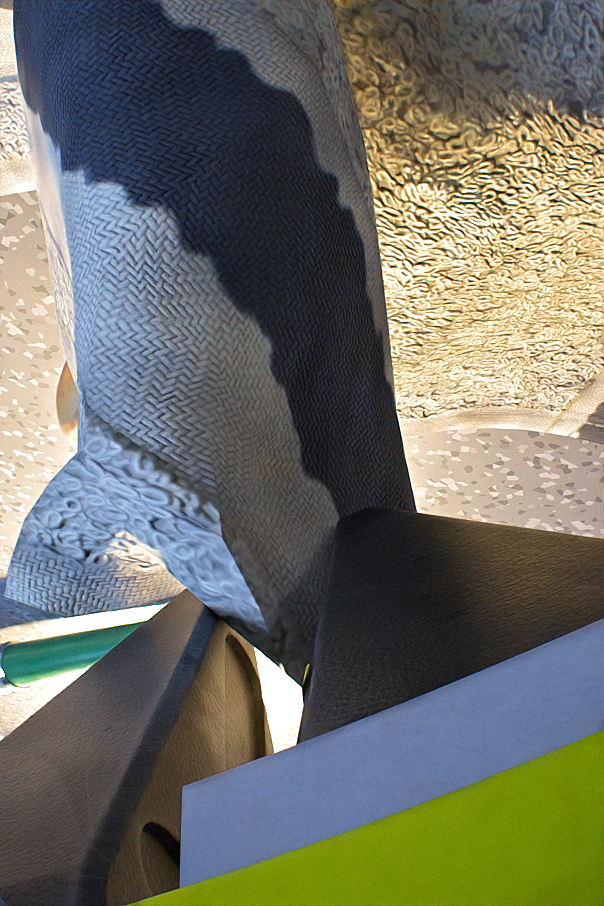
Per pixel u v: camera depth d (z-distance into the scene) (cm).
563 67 12.7
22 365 27.4
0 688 41.7
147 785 6.7
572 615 6.0
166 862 6.6
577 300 18.1
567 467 26.8
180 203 9.6
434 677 6.0
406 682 6.2
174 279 9.5
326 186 10.5
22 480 32.4
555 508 28.4
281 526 9.9
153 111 9.6
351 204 10.8
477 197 14.4
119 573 10.4
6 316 25.8
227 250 9.7
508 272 16.1
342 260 10.7
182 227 9.5
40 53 10.5
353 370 11.0
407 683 6.1
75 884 5.5
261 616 9.1
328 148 10.6
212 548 9.1
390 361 12.1
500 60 12.8
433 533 8.8
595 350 20.5
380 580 8.2
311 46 10.6
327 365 10.6
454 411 22.1
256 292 9.8
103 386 9.3
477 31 12.7
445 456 27.4
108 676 9.0
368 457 11.3
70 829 6.1
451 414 22.1
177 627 9.5
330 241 10.5
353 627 7.5
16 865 5.9
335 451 10.9
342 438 11.0
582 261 16.2
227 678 9.4
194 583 9.5
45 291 24.7
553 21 12.5
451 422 22.5
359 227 11.0
